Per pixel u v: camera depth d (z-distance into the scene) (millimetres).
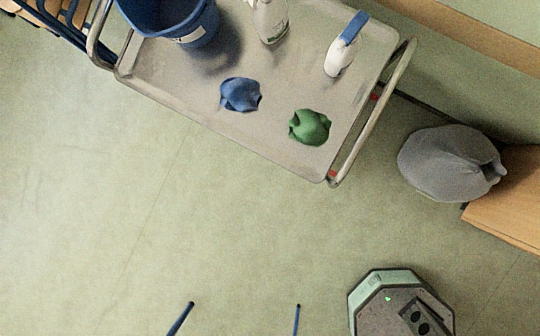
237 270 1734
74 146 1754
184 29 658
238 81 816
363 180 1616
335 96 823
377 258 1651
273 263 1710
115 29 1661
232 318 1768
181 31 659
